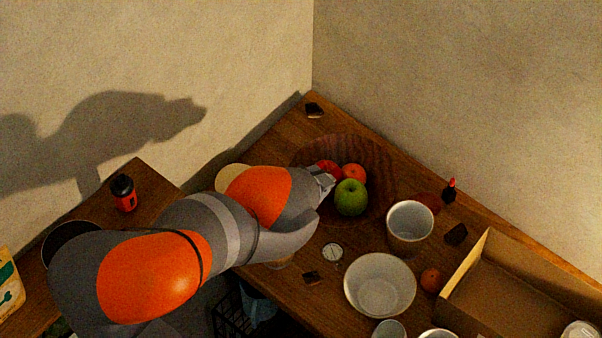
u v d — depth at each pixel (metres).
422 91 2.165
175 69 1.921
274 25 2.138
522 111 1.984
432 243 2.237
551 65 1.843
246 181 1.742
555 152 1.999
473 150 2.182
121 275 1.409
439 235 2.248
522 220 2.233
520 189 2.161
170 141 2.063
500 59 1.926
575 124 1.905
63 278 1.461
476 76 2.008
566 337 1.999
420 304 2.156
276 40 2.184
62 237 1.874
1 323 1.789
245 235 1.644
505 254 2.149
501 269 2.196
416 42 2.067
